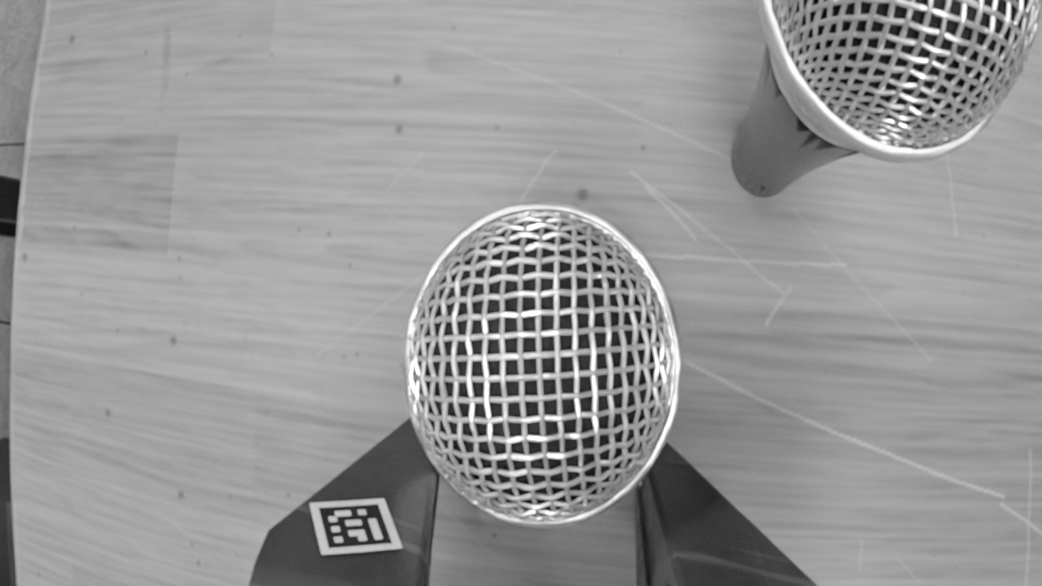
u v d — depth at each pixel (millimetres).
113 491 313
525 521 135
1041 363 253
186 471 306
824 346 268
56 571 318
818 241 269
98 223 316
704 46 277
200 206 307
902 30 93
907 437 262
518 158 287
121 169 315
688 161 277
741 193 274
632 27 282
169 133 311
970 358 259
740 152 249
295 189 301
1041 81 254
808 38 111
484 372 119
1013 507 253
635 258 137
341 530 122
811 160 181
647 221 279
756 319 272
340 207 297
